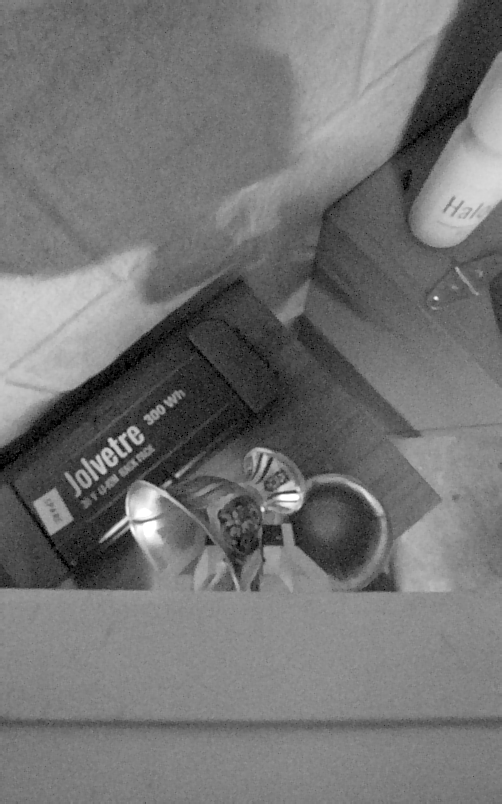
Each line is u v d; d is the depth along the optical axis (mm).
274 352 371
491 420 403
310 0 179
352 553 281
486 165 266
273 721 80
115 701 83
